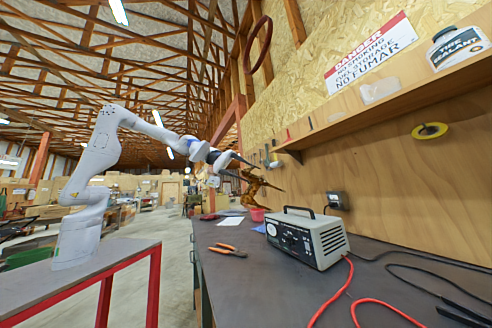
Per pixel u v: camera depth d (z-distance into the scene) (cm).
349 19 61.5
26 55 282.5
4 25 176.9
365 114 42.3
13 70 302.6
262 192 117.1
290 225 42.7
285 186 95.5
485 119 32.3
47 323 95.1
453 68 26.8
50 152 655.1
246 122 162.6
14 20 236.0
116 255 44.7
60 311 104.5
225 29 197.9
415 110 41.7
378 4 52.3
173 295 113.6
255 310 24.9
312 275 33.4
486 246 32.0
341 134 59.3
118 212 340.5
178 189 928.6
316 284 30.4
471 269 32.0
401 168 44.7
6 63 249.6
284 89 101.1
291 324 22.1
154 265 51.5
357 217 55.7
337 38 66.3
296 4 107.2
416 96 34.4
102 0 185.8
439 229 37.9
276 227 48.5
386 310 23.4
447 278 29.8
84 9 246.0
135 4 255.7
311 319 22.3
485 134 32.3
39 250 168.8
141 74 402.9
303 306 25.1
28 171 567.2
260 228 71.8
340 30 65.1
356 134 56.5
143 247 49.9
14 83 327.8
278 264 38.8
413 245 42.1
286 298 27.1
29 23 243.9
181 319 92.0
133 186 814.0
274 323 22.4
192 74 443.5
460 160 35.2
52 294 29.3
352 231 57.3
